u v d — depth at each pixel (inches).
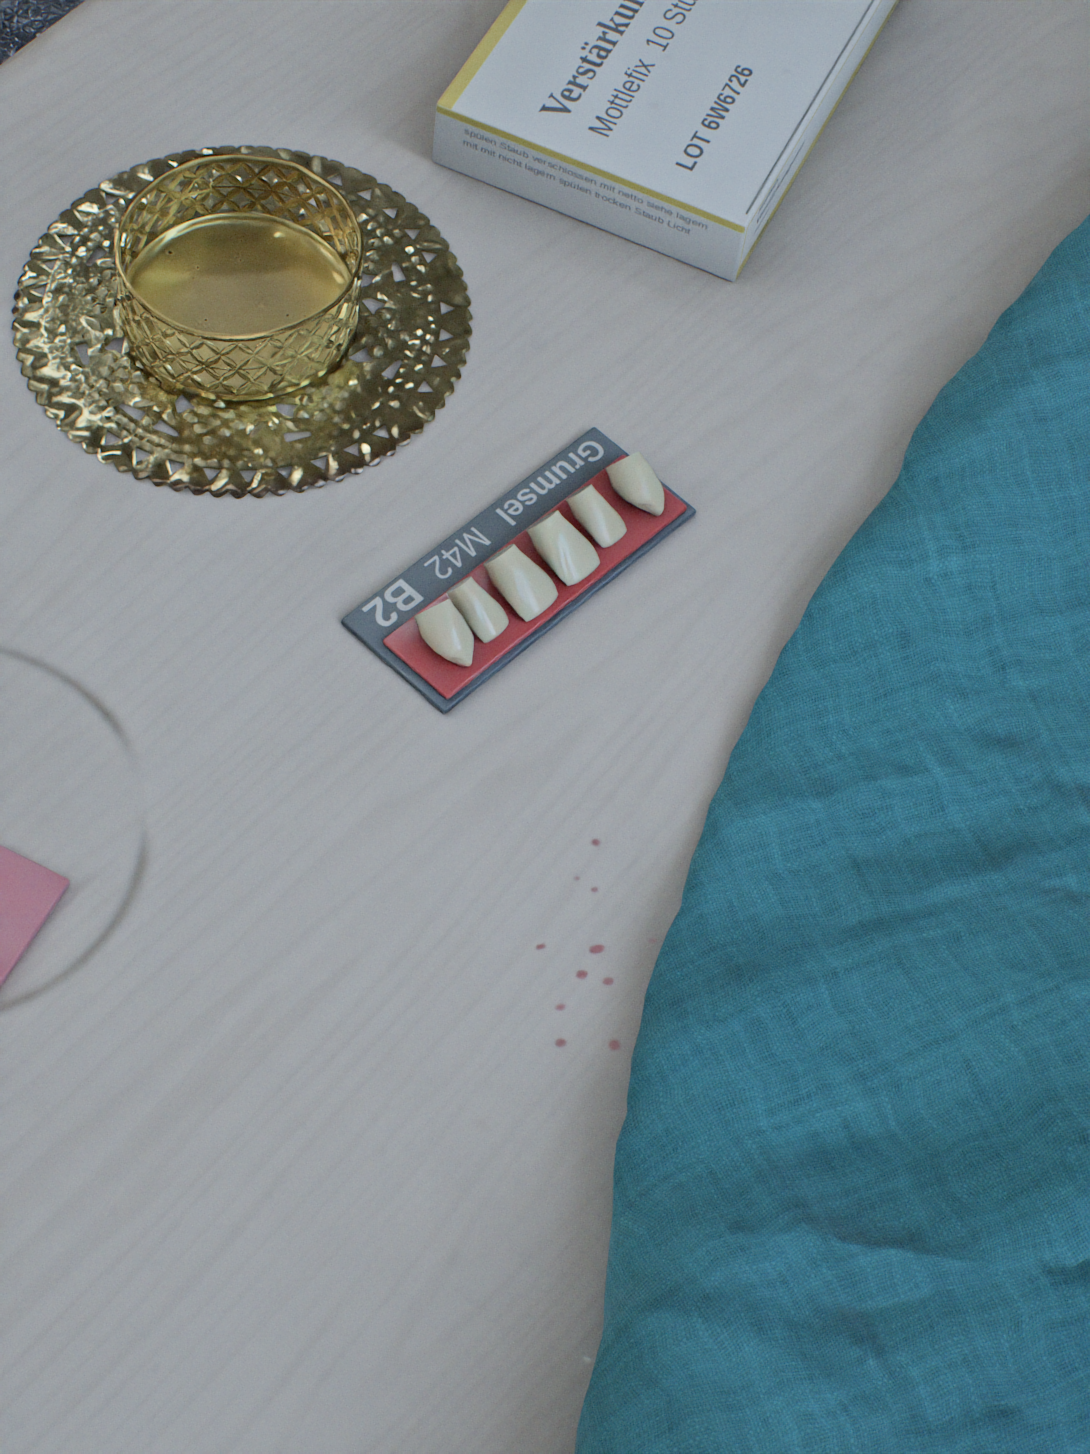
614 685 19.21
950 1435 16.03
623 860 18.55
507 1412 16.64
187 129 21.38
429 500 19.84
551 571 19.48
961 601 19.44
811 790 18.70
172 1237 17.01
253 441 19.93
